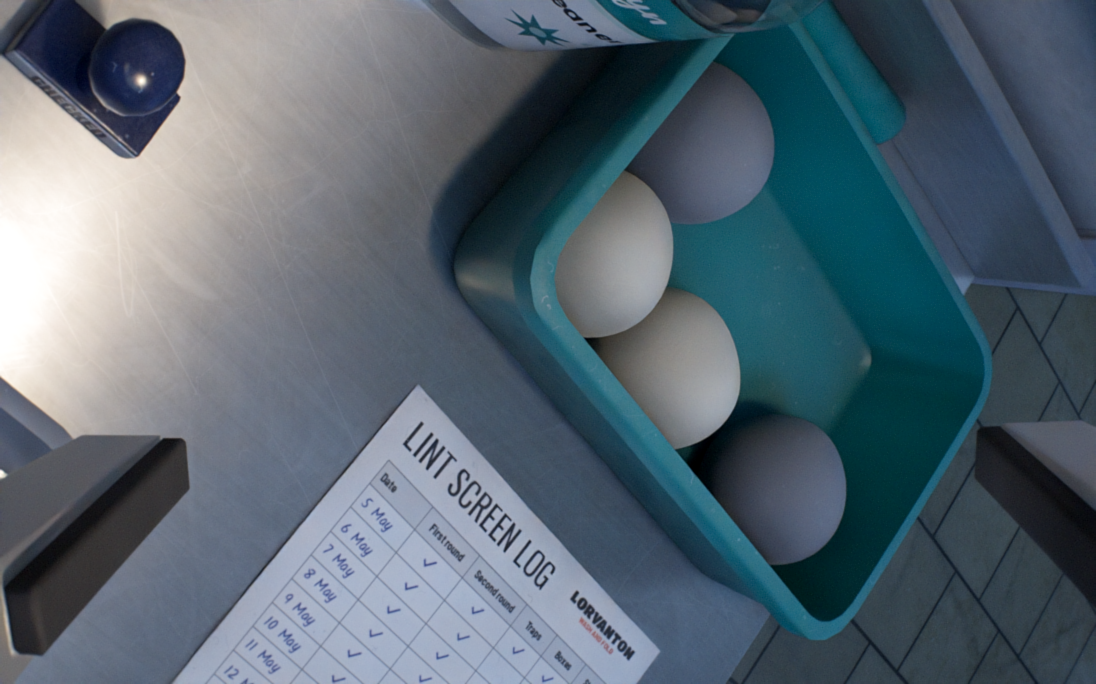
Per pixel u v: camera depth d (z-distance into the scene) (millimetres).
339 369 548
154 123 473
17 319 467
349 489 555
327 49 531
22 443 462
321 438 546
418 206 563
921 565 2256
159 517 93
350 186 543
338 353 547
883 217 639
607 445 603
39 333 472
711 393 577
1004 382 2346
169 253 500
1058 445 93
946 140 702
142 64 418
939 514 2270
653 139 574
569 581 627
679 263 644
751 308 675
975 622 2375
